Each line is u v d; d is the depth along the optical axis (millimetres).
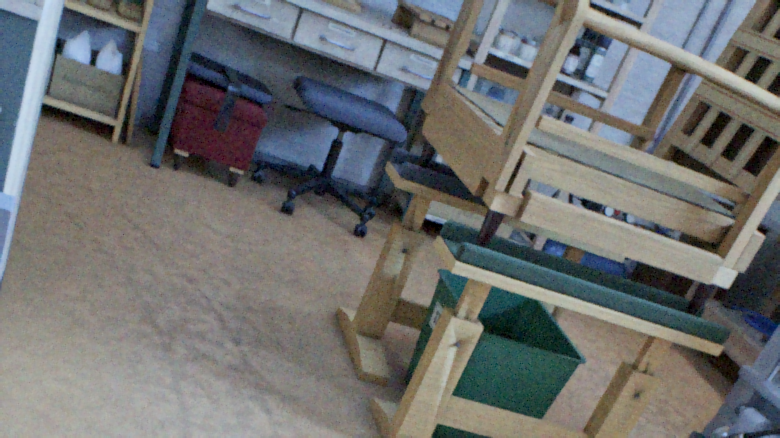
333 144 4246
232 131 4018
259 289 3311
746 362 4147
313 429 2609
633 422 2672
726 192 2402
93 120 4283
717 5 4521
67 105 4009
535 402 2773
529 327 3043
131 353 2605
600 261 4764
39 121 4000
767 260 4982
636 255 2380
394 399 2952
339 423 2692
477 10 2645
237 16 3761
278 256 3655
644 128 2881
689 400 3951
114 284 2932
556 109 4676
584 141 2288
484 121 2390
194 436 2364
